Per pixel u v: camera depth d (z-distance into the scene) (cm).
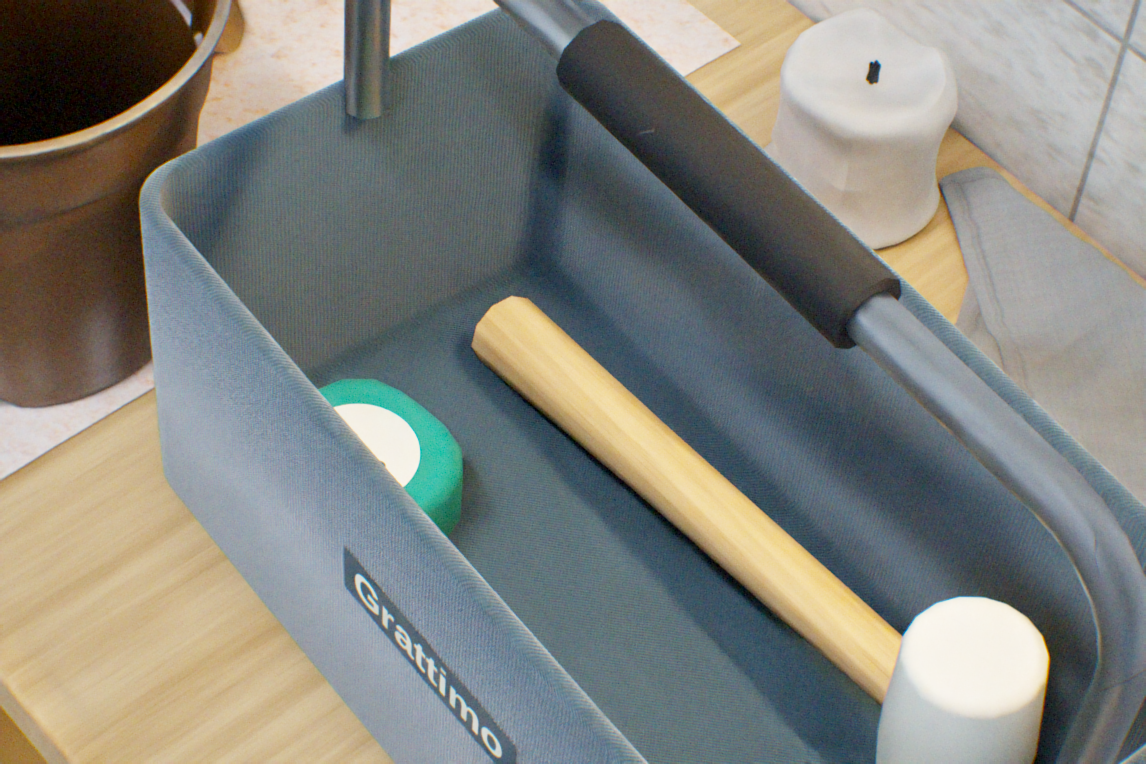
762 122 105.4
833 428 86.2
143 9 91.6
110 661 85.3
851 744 84.7
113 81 95.0
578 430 89.7
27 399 91.5
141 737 83.4
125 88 94.9
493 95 89.0
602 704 85.0
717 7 110.0
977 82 103.9
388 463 86.6
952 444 80.5
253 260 86.3
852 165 97.0
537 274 97.6
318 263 88.9
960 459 80.5
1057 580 79.0
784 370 87.2
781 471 90.5
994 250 100.7
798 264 64.9
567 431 90.7
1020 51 100.8
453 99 87.6
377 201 88.7
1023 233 100.7
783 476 90.6
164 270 79.6
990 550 81.5
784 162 100.0
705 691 85.7
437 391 93.5
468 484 90.8
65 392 91.6
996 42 101.6
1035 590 80.3
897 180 98.1
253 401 78.1
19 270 85.0
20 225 83.0
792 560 83.8
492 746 74.4
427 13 108.0
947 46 104.2
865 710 85.7
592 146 91.2
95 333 89.6
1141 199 99.4
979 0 101.1
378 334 94.5
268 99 103.8
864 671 81.0
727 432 92.5
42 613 86.4
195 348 80.5
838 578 89.3
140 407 92.8
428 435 87.5
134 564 88.1
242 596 87.6
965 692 75.3
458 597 71.3
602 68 68.9
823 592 82.7
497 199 93.7
